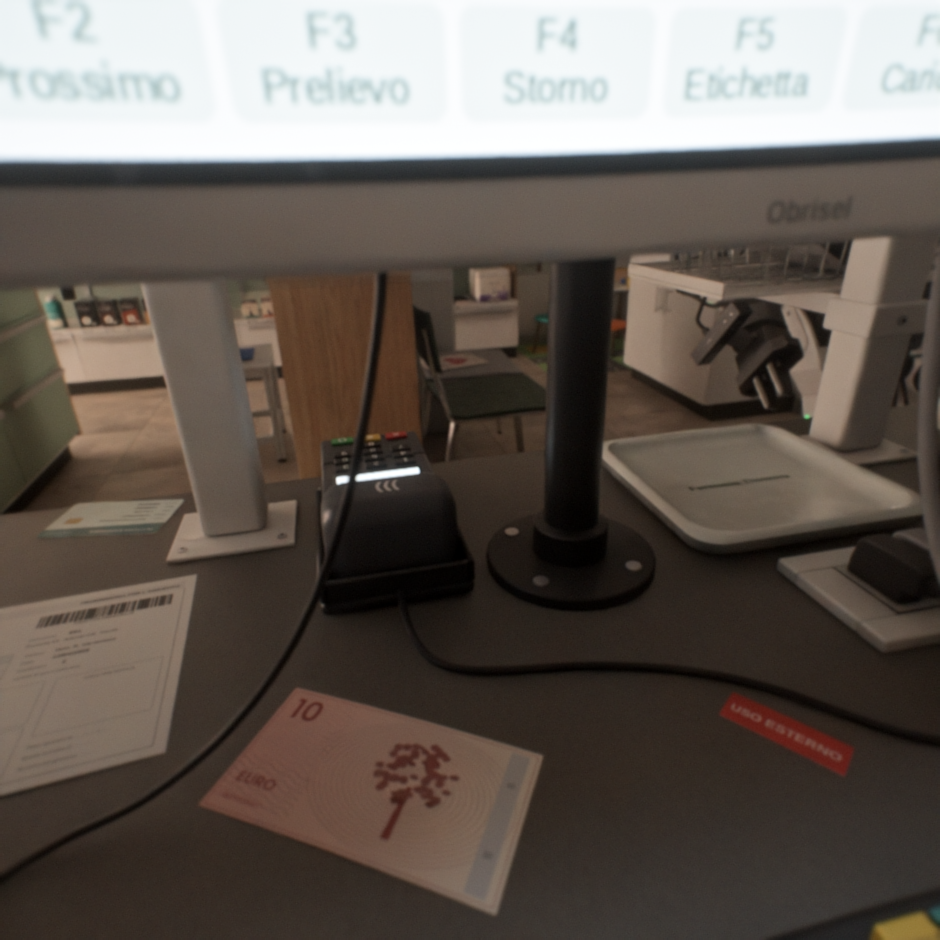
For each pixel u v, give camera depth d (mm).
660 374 3570
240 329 4037
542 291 4847
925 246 480
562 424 356
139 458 3029
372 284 1851
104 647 345
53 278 144
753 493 473
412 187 152
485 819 245
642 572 381
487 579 393
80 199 139
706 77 157
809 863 228
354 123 143
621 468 494
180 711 302
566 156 157
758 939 207
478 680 313
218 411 408
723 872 226
